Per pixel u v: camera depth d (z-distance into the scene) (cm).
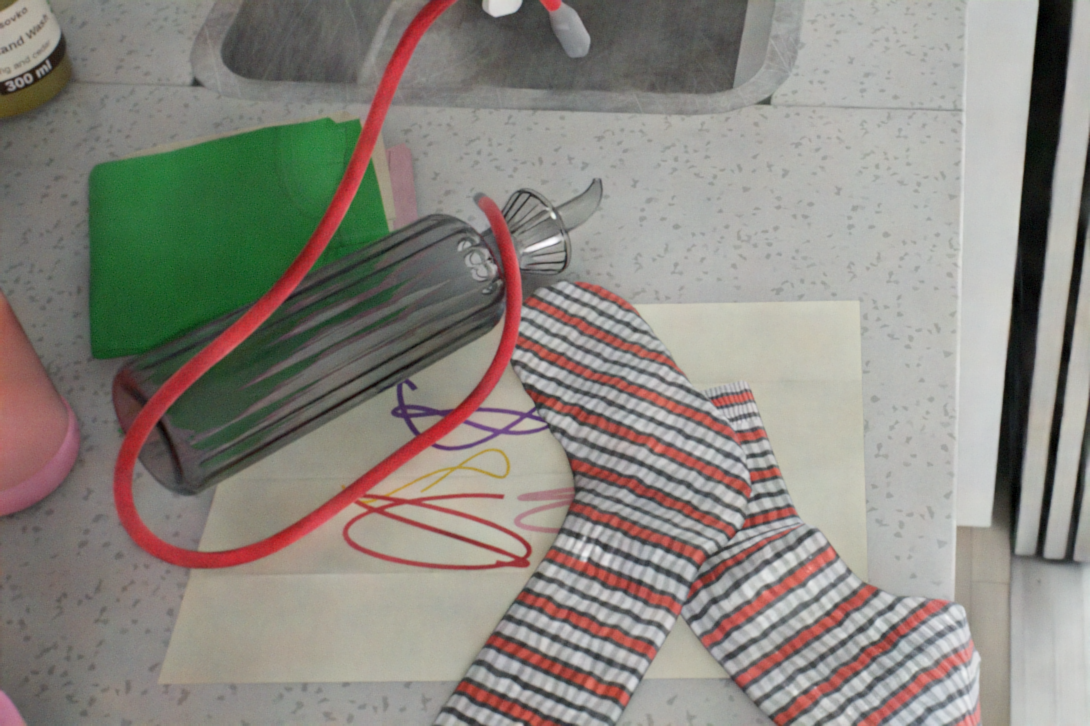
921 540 72.3
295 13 109.8
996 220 148.5
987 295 155.7
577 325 81.2
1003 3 131.3
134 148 92.3
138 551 73.4
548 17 126.7
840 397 78.0
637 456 74.8
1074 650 170.7
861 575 71.1
